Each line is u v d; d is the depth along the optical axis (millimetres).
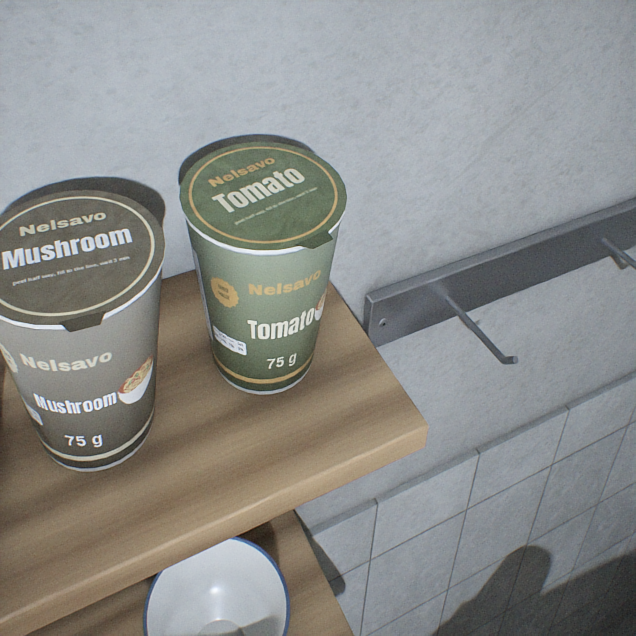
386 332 678
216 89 484
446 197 645
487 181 660
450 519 937
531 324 815
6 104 424
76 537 389
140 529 394
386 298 654
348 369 485
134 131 471
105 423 394
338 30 507
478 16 561
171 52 456
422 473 861
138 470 421
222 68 479
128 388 390
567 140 687
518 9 577
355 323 517
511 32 585
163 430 441
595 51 644
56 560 379
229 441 439
